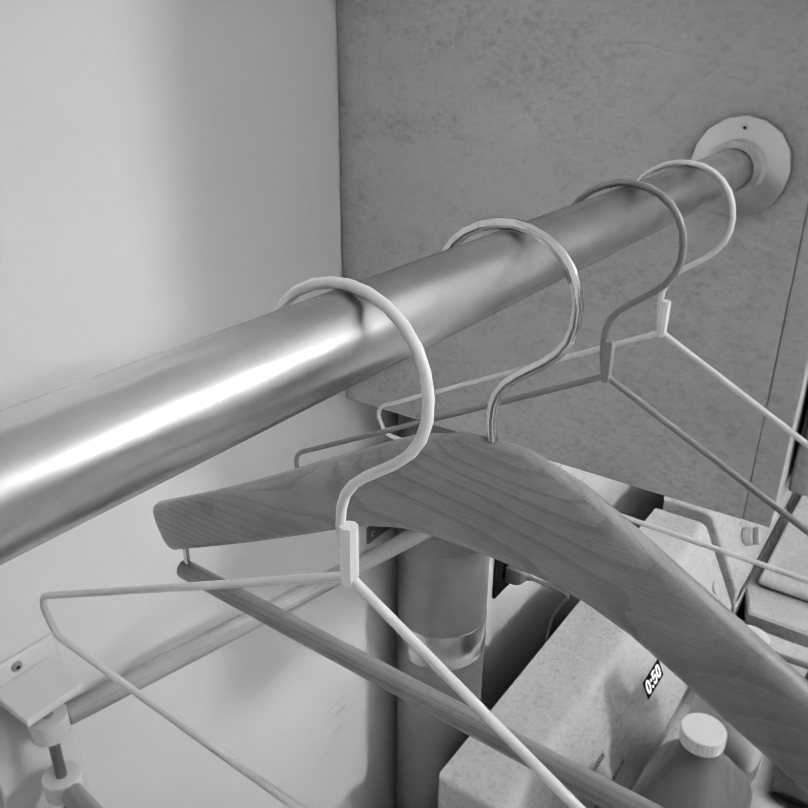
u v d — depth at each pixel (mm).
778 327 519
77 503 142
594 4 518
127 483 151
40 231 478
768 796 1052
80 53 471
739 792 817
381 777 1036
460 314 235
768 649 268
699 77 497
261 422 177
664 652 284
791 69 467
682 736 792
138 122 514
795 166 482
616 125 536
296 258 666
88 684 595
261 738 795
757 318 524
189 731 343
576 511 288
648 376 582
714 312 539
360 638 905
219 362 168
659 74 509
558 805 908
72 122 477
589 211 311
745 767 913
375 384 739
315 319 192
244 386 170
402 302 214
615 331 585
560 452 647
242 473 677
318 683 856
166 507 454
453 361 679
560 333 612
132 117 509
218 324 613
